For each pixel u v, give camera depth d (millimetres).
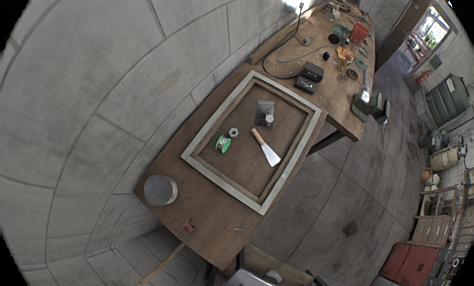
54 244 164
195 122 568
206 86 604
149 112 416
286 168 481
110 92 259
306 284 919
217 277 970
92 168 303
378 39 1821
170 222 460
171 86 433
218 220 466
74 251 267
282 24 780
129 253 613
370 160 1447
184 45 364
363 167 1426
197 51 424
